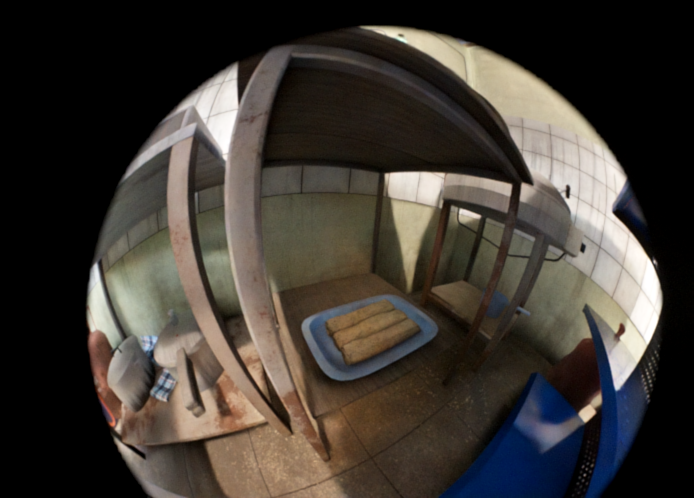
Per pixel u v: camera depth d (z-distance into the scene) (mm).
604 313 368
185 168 55
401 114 138
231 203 64
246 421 307
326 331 473
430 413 545
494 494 204
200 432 229
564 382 441
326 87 70
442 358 764
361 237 791
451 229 1110
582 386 327
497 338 575
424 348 469
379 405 562
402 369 406
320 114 137
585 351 363
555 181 404
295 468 349
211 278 484
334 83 64
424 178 752
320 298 617
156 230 216
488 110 69
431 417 532
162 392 233
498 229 879
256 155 56
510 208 277
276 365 141
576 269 505
